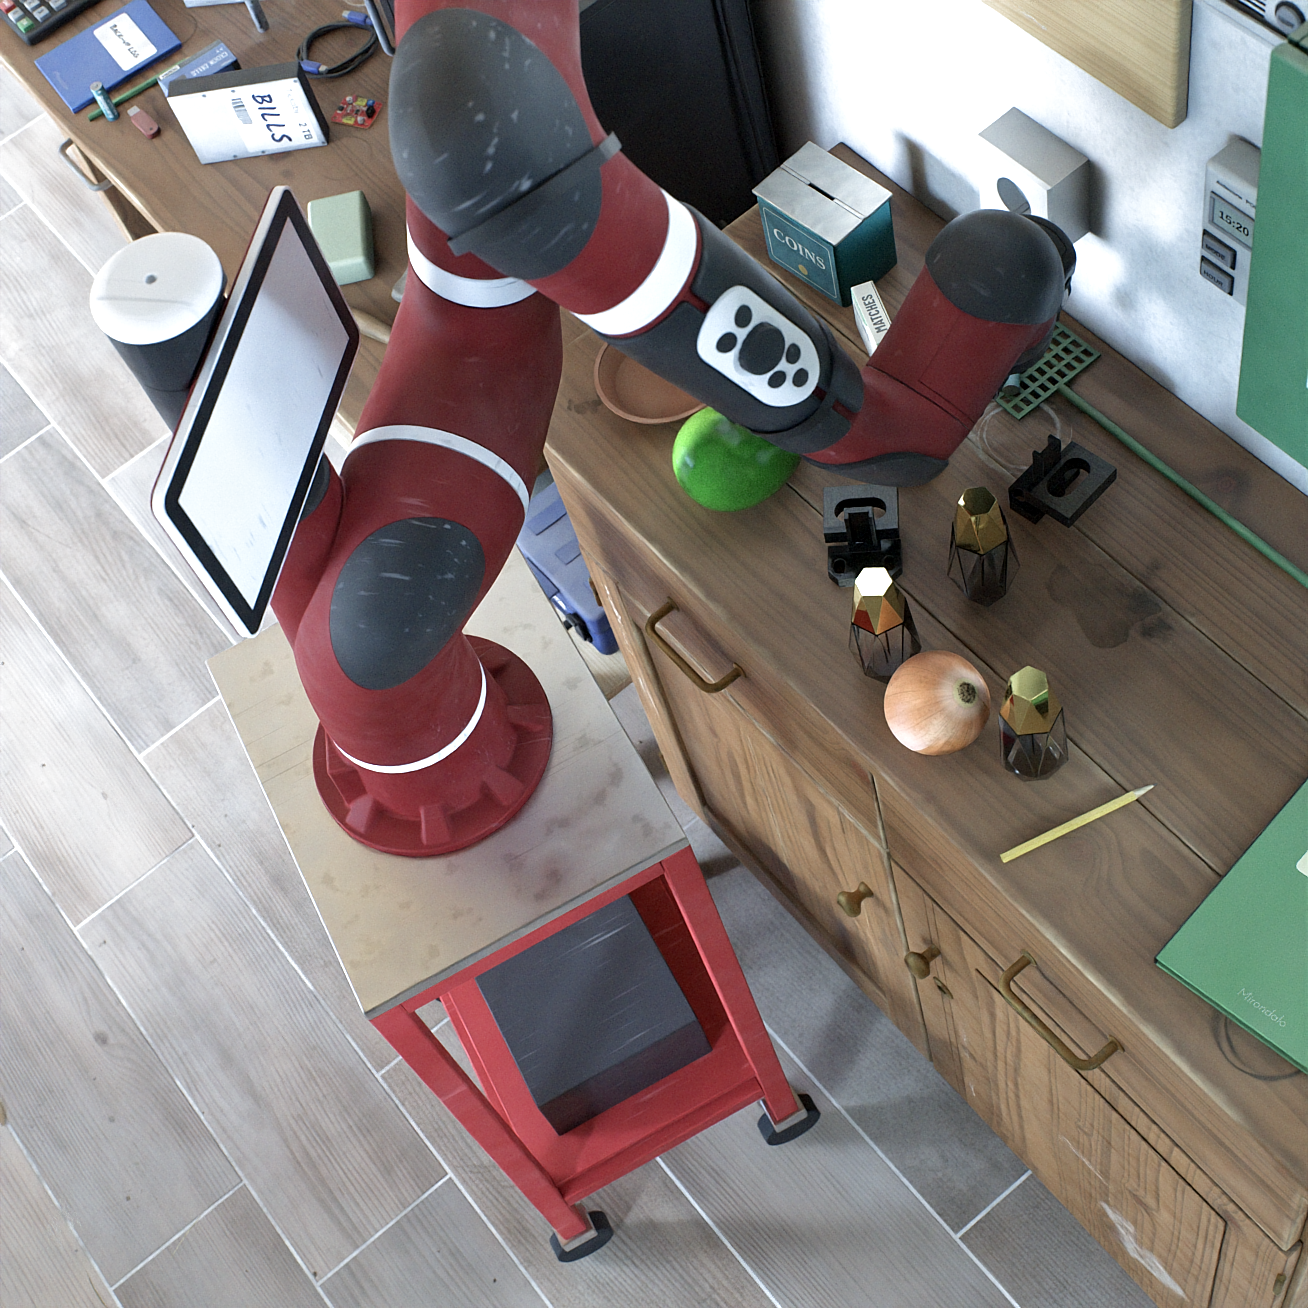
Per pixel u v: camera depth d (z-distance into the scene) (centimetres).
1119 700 156.7
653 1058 212.8
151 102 232.2
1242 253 141.5
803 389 125.9
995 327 134.5
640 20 175.5
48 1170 250.5
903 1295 224.2
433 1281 234.7
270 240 130.4
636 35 176.3
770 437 129.5
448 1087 180.8
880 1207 229.4
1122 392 170.6
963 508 152.9
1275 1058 141.1
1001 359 135.9
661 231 114.7
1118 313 168.6
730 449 164.4
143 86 232.9
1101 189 158.1
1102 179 157.1
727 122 191.3
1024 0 146.8
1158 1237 187.7
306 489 139.1
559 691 174.5
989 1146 230.4
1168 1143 163.5
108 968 262.8
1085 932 148.1
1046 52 151.9
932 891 174.2
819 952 245.7
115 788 276.2
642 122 183.9
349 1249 238.4
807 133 195.5
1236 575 160.1
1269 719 153.6
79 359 316.6
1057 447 161.4
